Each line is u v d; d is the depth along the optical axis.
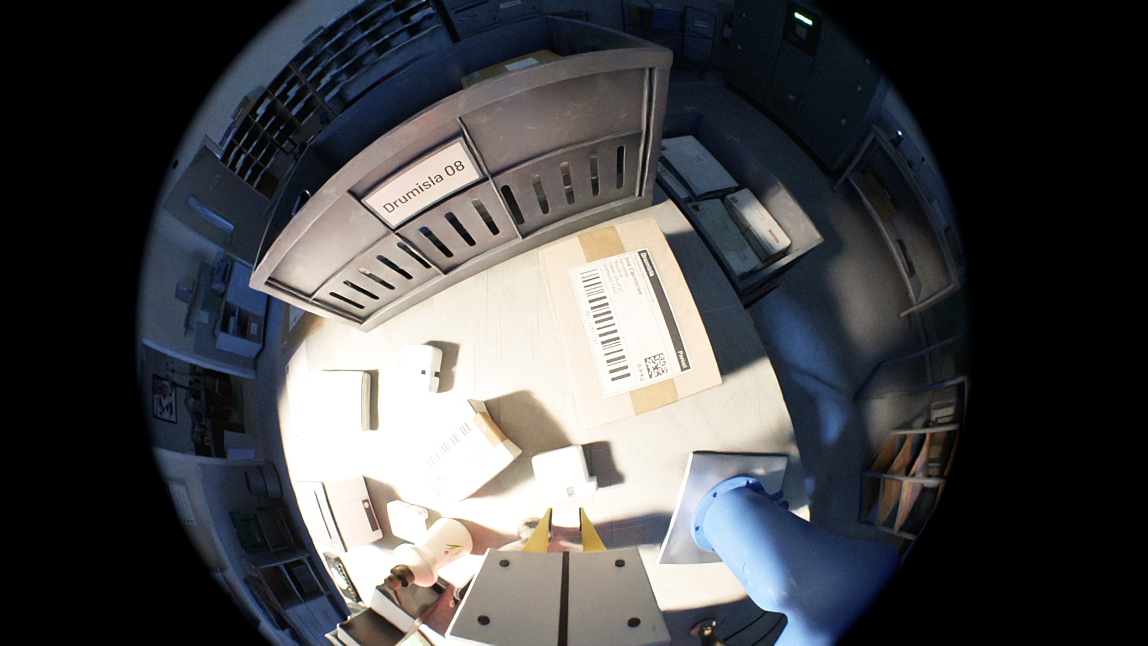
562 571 0.108
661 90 0.188
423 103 0.369
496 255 0.399
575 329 0.282
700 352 0.252
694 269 0.364
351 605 0.266
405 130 0.162
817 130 0.881
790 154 1.209
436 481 0.299
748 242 0.609
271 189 1.169
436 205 0.269
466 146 0.209
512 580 0.100
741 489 0.247
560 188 0.323
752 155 0.510
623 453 0.321
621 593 0.085
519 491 0.331
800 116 0.955
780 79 0.846
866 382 0.747
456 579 0.300
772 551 0.112
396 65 1.090
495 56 0.322
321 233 0.217
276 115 0.621
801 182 1.138
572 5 1.011
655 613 0.065
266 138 0.788
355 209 0.219
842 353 0.857
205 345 0.951
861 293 0.876
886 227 0.661
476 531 0.322
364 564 0.323
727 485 0.262
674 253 0.376
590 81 0.179
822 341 0.911
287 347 0.516
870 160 0.605
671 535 0.267
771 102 1.146
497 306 0.406
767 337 0.998
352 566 0.323
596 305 0.284
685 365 0.251
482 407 0.351
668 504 0.290
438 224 0.304
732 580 0.220
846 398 0.790
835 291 0.940
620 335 0.271
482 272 0.427
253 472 1.056
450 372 0.393
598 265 0.295
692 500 0.276
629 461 0.317
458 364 0.394
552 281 0.301
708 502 0.262
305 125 1.031
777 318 1.005
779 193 0.493
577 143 0.257
